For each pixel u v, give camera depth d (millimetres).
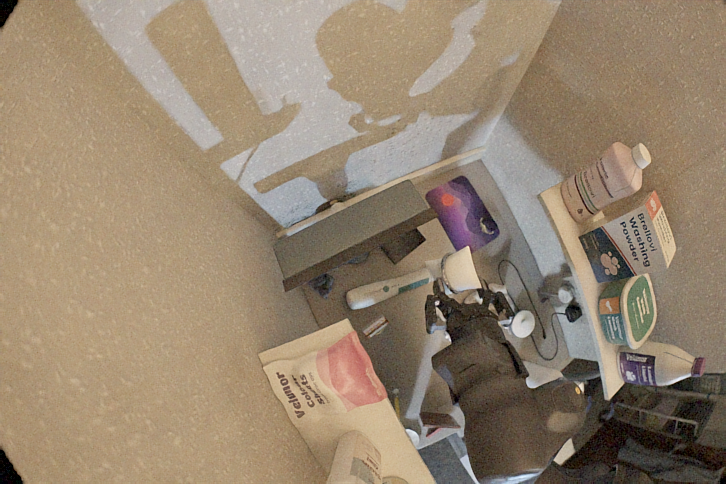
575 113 399
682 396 774
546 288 763
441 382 704
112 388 88
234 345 283
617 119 301
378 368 719
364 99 409
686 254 223
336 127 450
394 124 515
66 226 92
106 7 72
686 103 138
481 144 792
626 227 292
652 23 116
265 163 450
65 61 70
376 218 487
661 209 238
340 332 333
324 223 492
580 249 419
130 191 183
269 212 624
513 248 786
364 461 225
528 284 760
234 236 440
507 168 740
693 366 151
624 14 155
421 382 706
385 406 310
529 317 711
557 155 514
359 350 327
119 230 156
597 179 331
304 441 299
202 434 145
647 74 187
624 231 299
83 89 106
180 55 183
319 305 761
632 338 295
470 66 410
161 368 146
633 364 304
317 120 411
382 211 491
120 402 88
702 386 536
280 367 315
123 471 54
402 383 707
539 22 311
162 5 117
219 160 378
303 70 300
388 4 240
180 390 154
